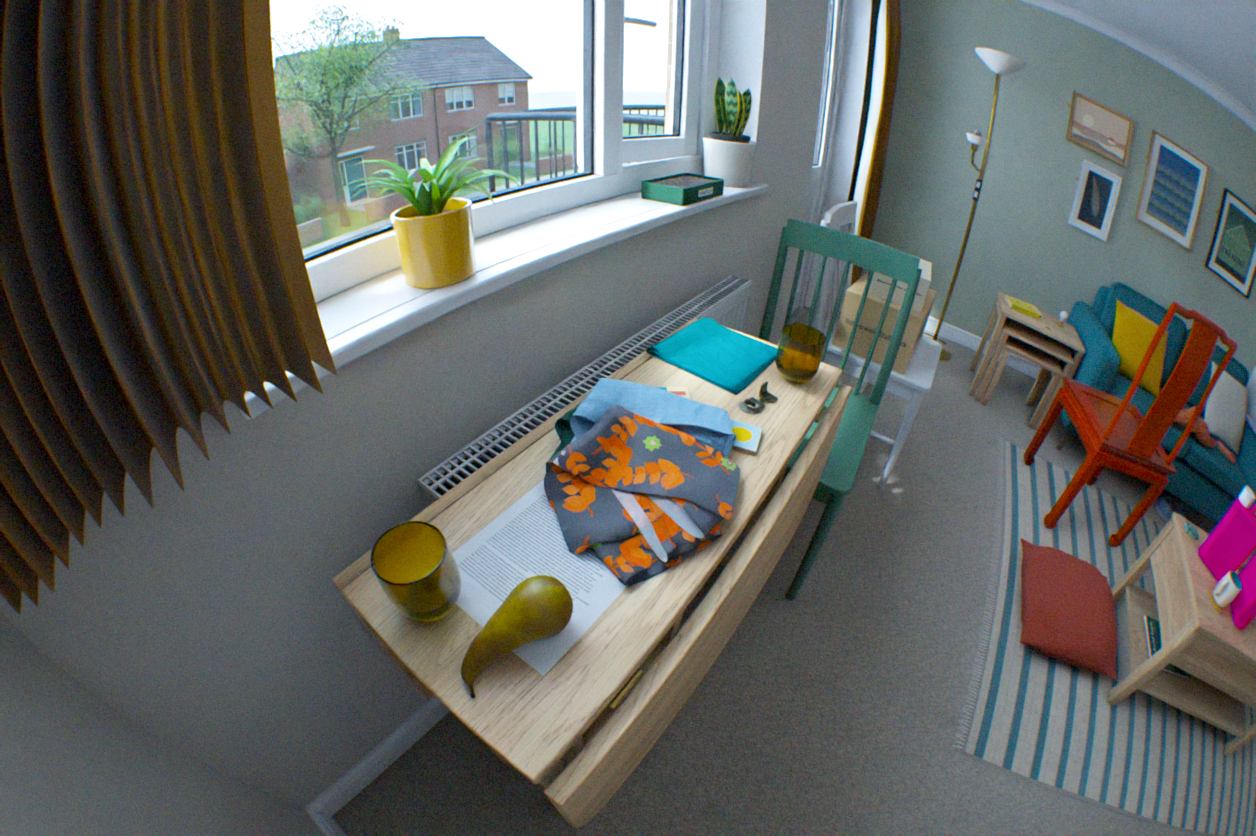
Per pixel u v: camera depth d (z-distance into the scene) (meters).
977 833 0.681
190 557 0.429
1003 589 1.241
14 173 0.102
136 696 0.372
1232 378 1.086
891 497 1.595
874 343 1.202
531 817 0.840
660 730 0.654
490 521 0.569
